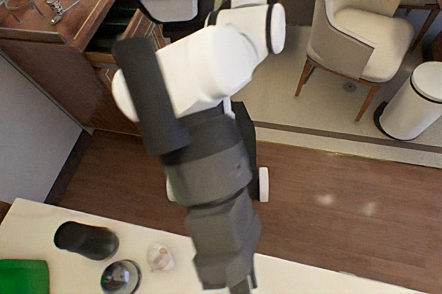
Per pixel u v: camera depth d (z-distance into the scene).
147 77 0.208
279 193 1.607
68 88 1.409
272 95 1.947
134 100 0.213
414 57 1.982
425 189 1.535
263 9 0.425
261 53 0.439
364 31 1.494
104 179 1.764
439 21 2.124
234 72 0.253
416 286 1.323
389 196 1.536
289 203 1.573
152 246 0.599
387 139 1.700
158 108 0.212
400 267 1.368
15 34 1.105
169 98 0.221
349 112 1.819
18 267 0.566
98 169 1.804
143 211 1.637
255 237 0.296
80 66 1.204
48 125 1.547
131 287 0.576
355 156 1.668
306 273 0.585
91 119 1.700
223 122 0.247
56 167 1.654
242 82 0.266
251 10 0.432
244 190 0.281
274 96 1.941
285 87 1.969
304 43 2.155
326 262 1.411
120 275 0.559
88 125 1.801
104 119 1.655
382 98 1.845
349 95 1.882
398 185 1.560
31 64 1.282
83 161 1.844
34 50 1.175
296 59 2.085
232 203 0.262
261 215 1.557
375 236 1.446
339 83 1.939
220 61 0.229
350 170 1.630
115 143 1.887
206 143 0.237
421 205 1.497
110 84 1.329
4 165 1.330
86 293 0.609
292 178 1.642
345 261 1.405
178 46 0.234
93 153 1.866
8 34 1.116
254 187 1.432
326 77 1.975
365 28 1.504
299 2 1.689
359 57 1.330
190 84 0.229
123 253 0.642
